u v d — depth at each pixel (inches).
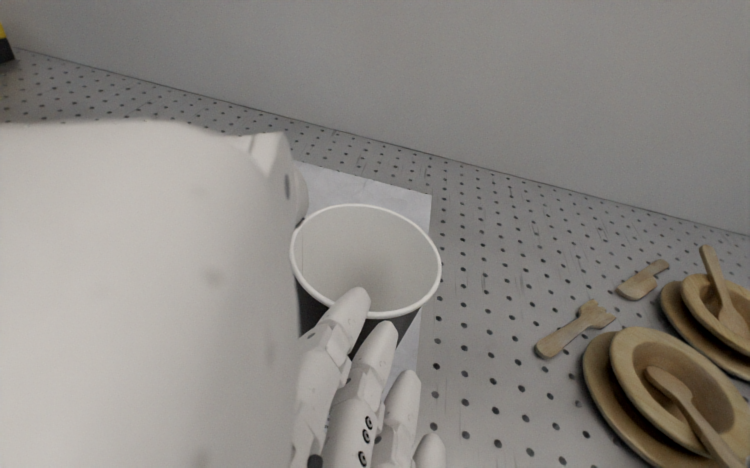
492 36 19.55
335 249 10.72
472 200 21.21
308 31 20.92
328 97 23.07
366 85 22.23
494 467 10.98
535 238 19.65
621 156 22.27
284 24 20.91
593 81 20.05
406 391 5.53
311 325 8.67
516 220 20.55
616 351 13.20
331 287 11.64
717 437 11.02
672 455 11.72
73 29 23.15
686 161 21.81
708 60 18.61
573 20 18.53
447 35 19.88
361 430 4.00
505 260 17.91
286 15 20.61
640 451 11.68
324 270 11.01
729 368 14.89
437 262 8.97
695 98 19.73
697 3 17.33
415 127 23.32
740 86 19.06
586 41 18.99
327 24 20.54
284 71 22.54
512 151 23.21
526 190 23.15
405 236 10.14
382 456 4.42
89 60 24.25
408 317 8.34
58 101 20.86
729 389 12.95
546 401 12.85
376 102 22.76
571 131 21.86
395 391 5.53
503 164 23.84
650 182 22.95
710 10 17.41
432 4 19.13
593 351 14.20
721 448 10.59
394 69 21.40
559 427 12.26
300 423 3.09
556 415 12.54
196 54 22.81
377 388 4.95
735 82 18.99
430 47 20.37
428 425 11.52
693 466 11.59
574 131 21.83
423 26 19.81
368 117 23.43
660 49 18.67
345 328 4.80
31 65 23.25
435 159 23.91
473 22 19.31
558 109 21.23
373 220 10.31
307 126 24.10
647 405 11.78
